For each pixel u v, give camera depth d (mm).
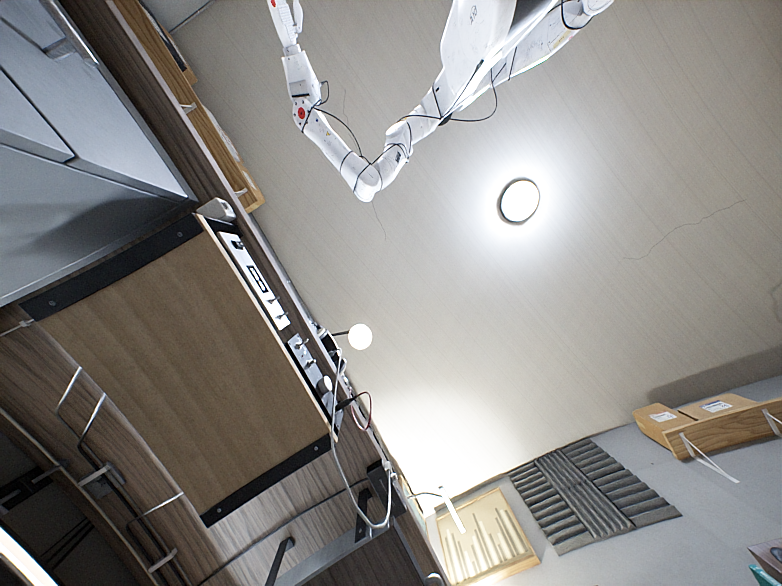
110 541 603
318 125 825
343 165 850
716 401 2172
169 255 396
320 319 2306
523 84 2016
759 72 2048
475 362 2383
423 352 2364
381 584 520
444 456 2544
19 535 539
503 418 2477
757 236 2217
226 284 403
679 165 2126
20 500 545
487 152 2085
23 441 563
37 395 548
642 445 2300
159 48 1656
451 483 2591
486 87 978
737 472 1992
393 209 2149
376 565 514
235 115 2036
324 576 517
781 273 2264
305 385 437
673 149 2107
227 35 1961
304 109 813
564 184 2132
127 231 446
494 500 2392
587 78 2020
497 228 2181
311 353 540
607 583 1797
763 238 2220
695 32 2000
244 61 1983
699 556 1761
